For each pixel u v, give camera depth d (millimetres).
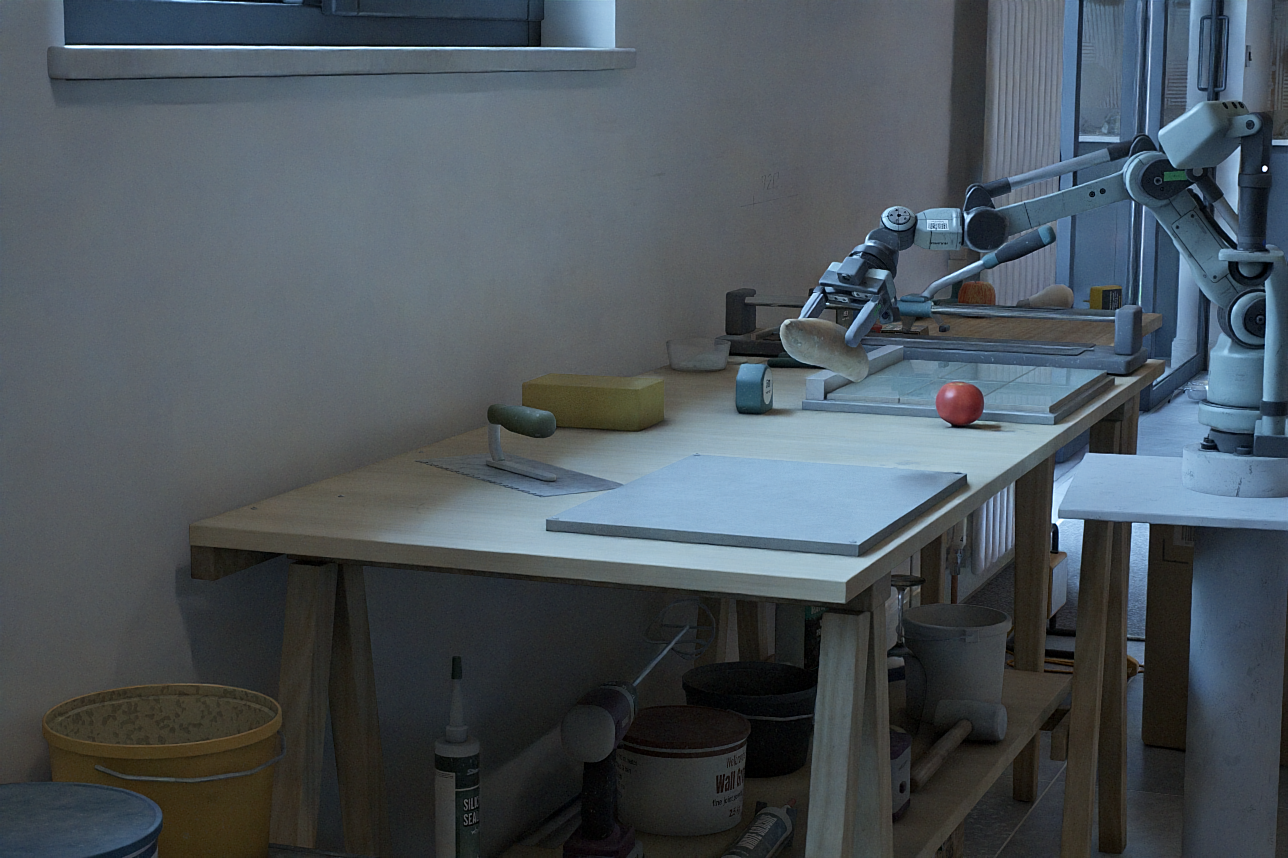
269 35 2935
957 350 3829
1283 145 10358
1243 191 2555
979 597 5859
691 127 3970
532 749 3518
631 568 2383
